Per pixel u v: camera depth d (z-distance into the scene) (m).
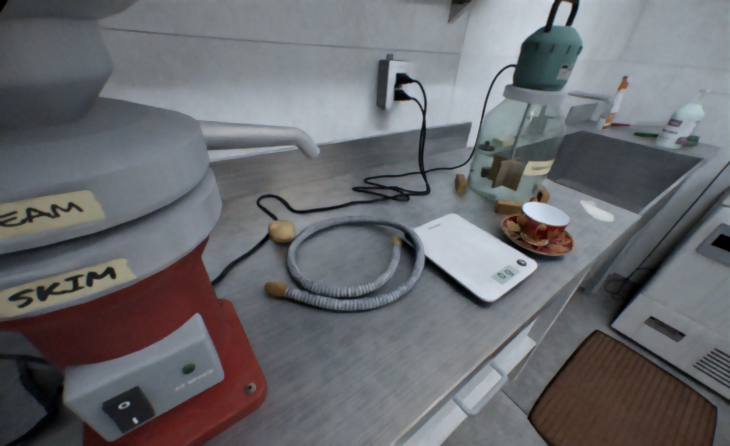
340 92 0.723
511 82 1.149
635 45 1.604
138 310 0.206
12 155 0.132
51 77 0.141
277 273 0.489
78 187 0.135
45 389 0.310
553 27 0.580
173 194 0.175
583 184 1.647
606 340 1.516
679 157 1.331
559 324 1.586
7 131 0.148
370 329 0.413
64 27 0.143
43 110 0.151
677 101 1.546
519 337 0.572
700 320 1.280
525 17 1.009
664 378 1.371
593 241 0.654
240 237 0.561
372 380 0.353
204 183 0.219
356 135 0.818
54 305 0.151
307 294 0.431
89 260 0.151
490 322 0.440
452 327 0.427
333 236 0.589
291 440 0.296
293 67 0.626
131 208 0.156
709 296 1.233
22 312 0.144
